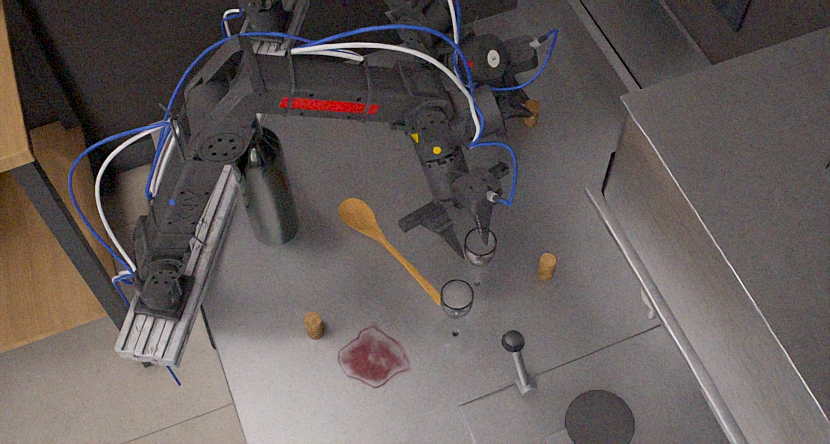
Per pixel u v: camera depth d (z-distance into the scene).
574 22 1.395
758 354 0.630
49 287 2.010
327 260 1.346
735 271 0.623
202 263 1.311
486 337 1.277
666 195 0.688
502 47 1.273
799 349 0.591
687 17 1.132
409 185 1.412
